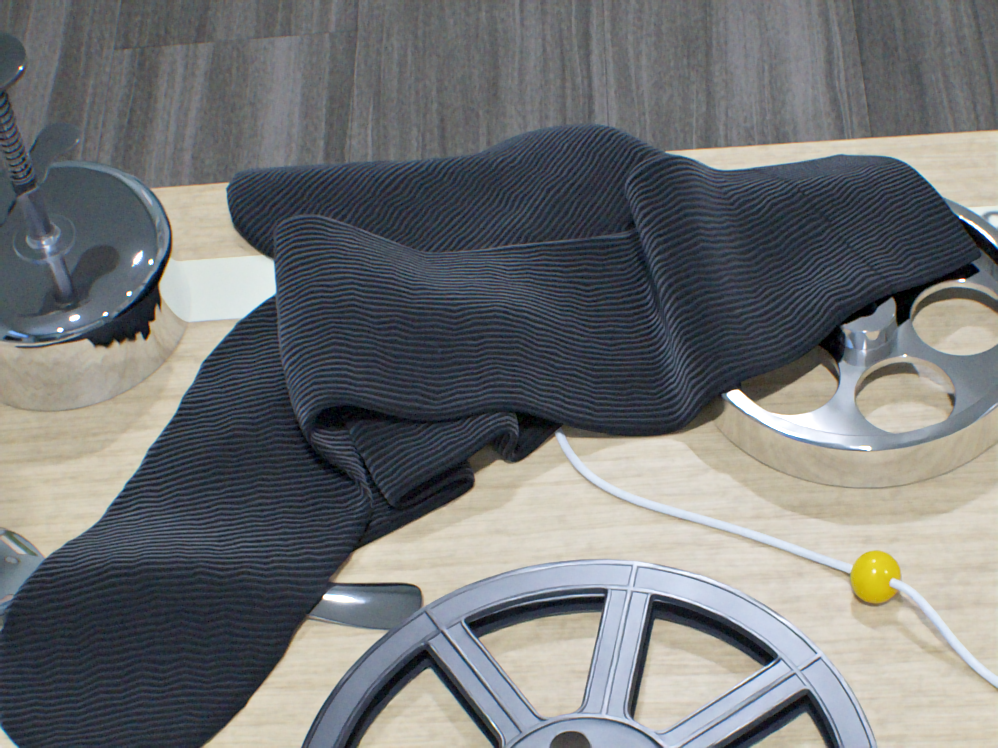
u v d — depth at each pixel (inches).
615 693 28.42
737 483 30.85
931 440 30.05
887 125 86.15
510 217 33.70
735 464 31.04
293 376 30.97
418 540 30.62
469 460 31.36
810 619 29.50
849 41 88.98
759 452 30.85
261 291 33.42
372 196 34.16
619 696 28.39
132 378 32.37
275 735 28.96
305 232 32.29
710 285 31.20
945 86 87.20
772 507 30.58
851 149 34.41
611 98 87.90
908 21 89.46
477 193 34.13
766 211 32.42
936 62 88.01
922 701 28.68
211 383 32.21
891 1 90.20
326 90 89.16
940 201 32.35
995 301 32.47
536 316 31.94
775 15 90.11
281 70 90.01
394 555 30.50
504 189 34.13
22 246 31.97
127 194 32.49
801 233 32.24
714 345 30.83
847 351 31.41
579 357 31.83
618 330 32.26
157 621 29.56
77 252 31.88
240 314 33.18
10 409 32.42
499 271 32.65
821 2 90.41
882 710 28.63
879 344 31.39
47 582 29.94
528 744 28.07
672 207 31.50
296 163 86.89
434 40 90.47
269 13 92.06
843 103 86.98
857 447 30.03
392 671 28.82
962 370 31.10
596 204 33.60
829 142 34.52
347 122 88.03
